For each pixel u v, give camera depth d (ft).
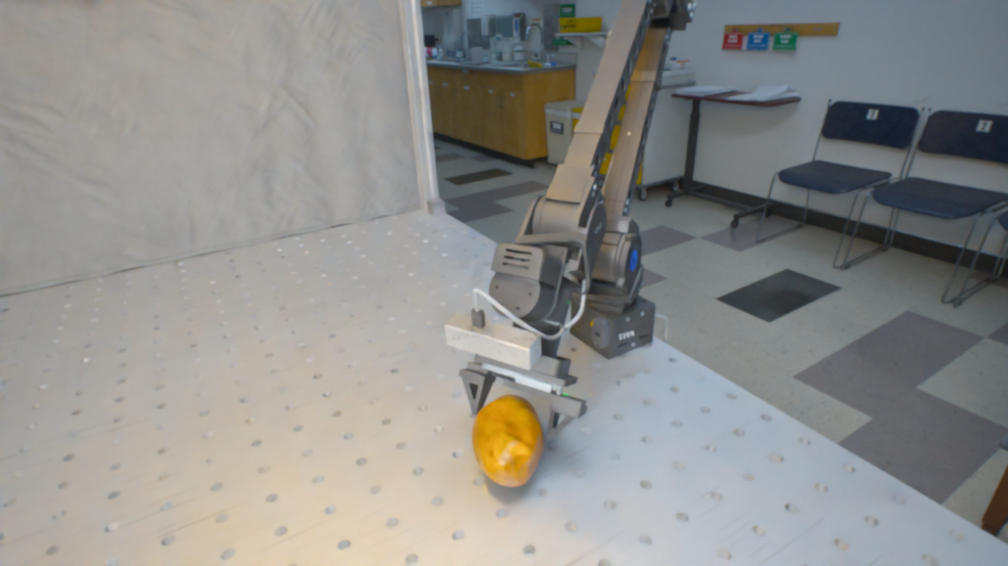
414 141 4.625
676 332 8.242
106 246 3.829
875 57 10.149
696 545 1.719
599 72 2.197
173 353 2.883
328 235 4.407
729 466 2.009
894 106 10.026
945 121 9.405
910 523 1.758
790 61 11.466
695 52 13.313
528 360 1.614
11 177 3.445
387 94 4.422
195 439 2.267
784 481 1.935
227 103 3.884
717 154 13.557
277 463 2.122
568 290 1.985
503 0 19.203
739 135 12.913
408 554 1.734
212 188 4.026
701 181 14.177
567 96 17.209
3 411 2.494
